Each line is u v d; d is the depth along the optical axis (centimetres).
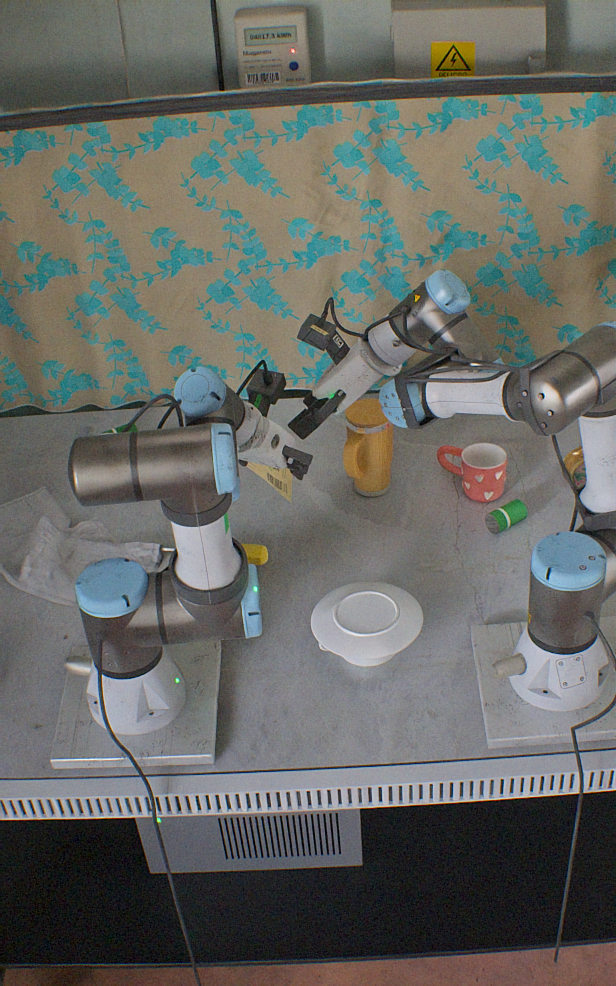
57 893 195.2
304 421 166.4
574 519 149.9
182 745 146.7
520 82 176.0
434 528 180.7
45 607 171.5
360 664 158.2
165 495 125.5
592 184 189.2
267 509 187.0
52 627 168.0
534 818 202.3
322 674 157.7
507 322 205.6
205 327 205.8
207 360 210.1
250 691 155.9
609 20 198.9
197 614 139.6
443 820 203.5
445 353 149.1
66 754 146.4
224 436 124.3
